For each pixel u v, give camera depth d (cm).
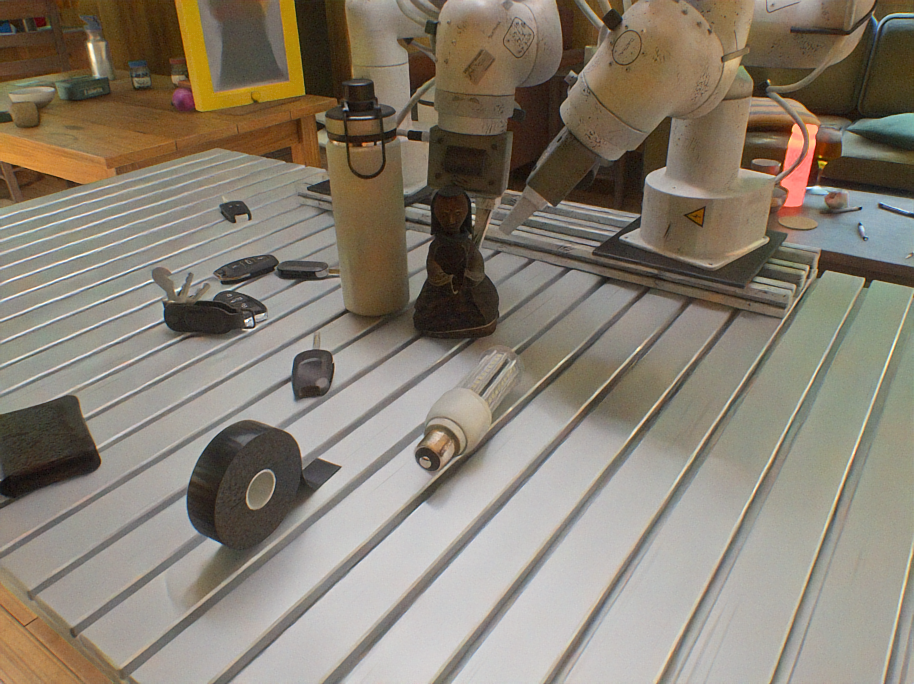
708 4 59.7
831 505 52.9
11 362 74.2
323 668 42.2
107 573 49.0
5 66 318.3
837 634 43.4
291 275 90.5
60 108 209.5
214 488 46.1
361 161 71.8
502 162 70.8
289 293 86.6
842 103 306.8
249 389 68.4
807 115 280.8
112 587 47.9
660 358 71.5
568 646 43.3
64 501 55.4
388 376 69.8
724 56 58.0
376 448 60.1
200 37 191.3
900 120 263.3
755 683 40.7
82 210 115.2
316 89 471.0
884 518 51.7
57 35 327.9
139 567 49.4
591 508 53.3
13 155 199.7
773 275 82.5
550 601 46.0
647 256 84.4
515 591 48.3
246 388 68.6
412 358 72.7
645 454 58.6
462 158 70.4
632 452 58.8
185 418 64.5
